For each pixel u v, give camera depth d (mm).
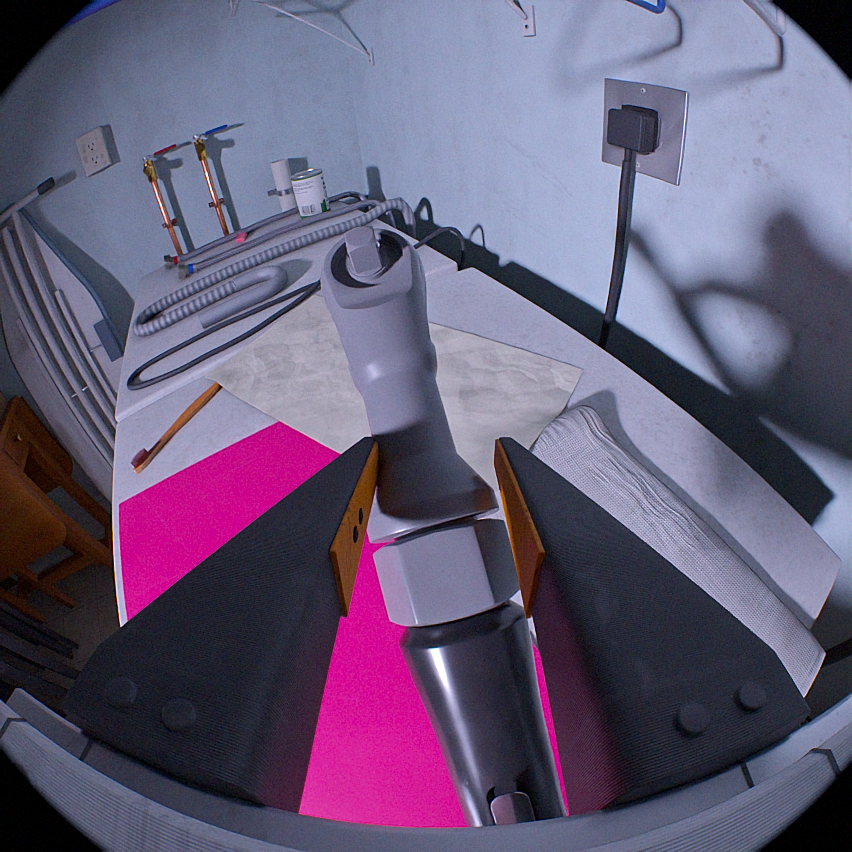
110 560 1015
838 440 277
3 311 597
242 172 861
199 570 56
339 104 863
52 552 1103
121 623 237
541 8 315
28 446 780
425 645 91
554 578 59
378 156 917
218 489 327
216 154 789
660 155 333
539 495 84
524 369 399
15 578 1020
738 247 314
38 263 615
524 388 380
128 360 520
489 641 89
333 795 161
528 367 401
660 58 254
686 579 52
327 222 792
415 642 94
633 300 490
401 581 97
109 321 814
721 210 310
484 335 446
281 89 757
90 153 565
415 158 779
